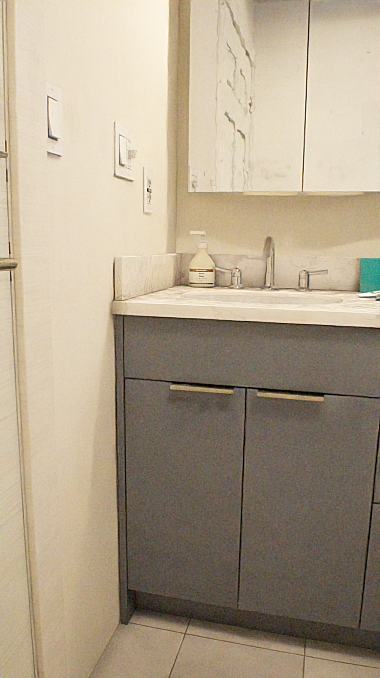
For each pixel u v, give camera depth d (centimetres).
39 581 89.1
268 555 120.1
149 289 136.1
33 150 79.7
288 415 113.2
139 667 119.5
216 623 134.6
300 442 113.5
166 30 144.0
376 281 143.1
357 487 112.2
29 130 78.2
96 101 103.7
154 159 141.0
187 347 116.1
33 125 79.2
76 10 92.8
